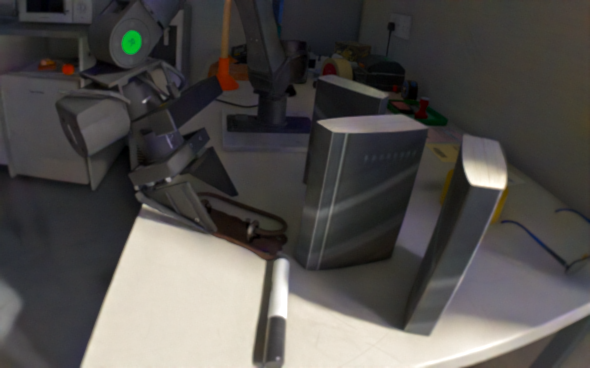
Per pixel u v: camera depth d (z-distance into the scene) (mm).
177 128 336
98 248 1260
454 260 239
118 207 1560
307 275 344
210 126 724
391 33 1331
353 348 253
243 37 2114
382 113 437
